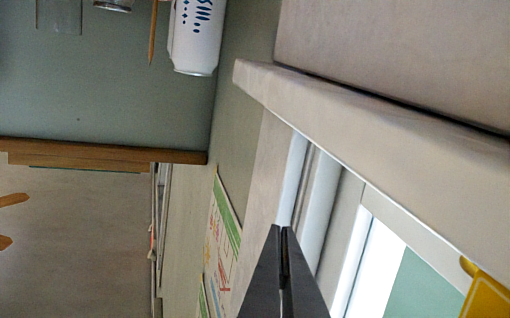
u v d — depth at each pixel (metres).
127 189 4.078
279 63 0.405
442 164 0.118
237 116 0.649
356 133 0.169
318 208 0.361
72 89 0.800
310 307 0.137
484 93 0.152
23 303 2.275
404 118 0.156
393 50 0.212
